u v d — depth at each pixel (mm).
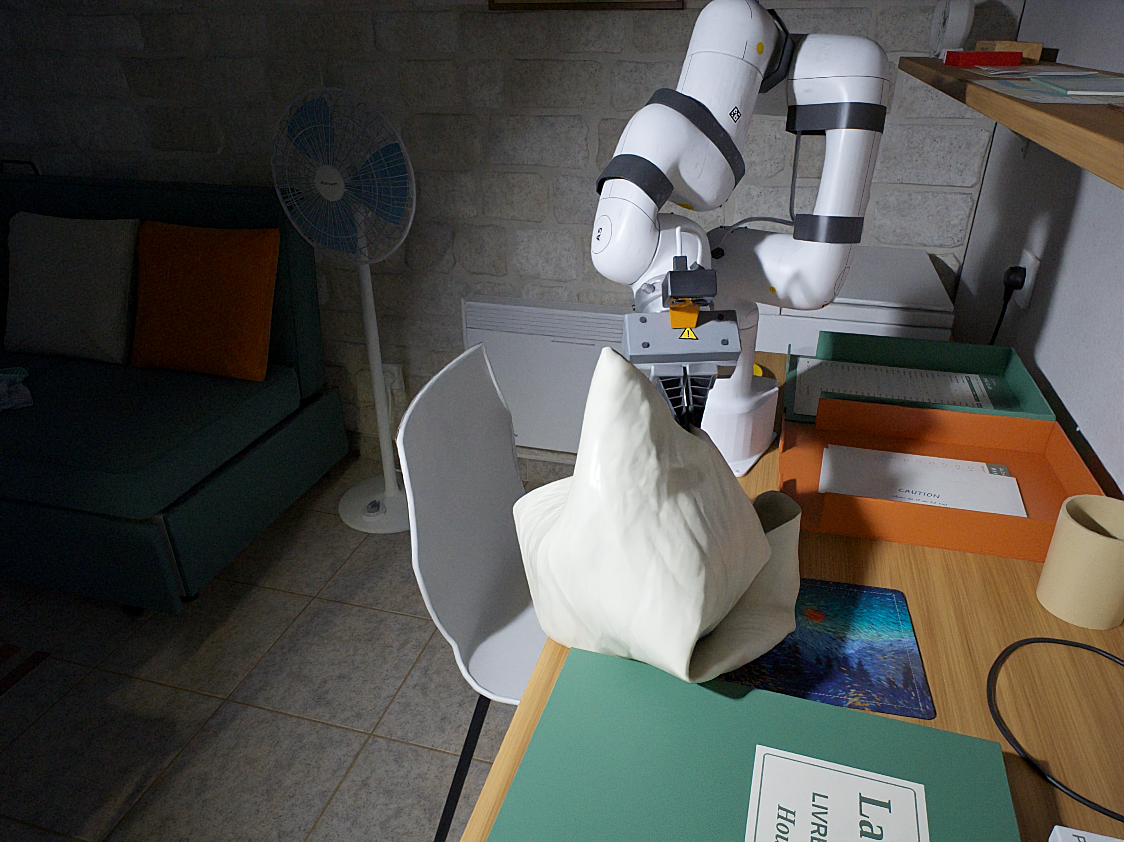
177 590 1750
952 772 526
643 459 589
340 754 1481
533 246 2034
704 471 640
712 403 942
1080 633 698
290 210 2010
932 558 796
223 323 1939
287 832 1338
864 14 1607
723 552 610
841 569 781
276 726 1541
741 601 709
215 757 1476
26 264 2082
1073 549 687
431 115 1950
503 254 2069
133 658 1708
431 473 1049
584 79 1813
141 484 1614
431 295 2178
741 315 894
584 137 1872
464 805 1383
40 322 2088
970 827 490
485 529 1231
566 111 1863
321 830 1341
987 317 1510
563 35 1778
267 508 2034
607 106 1832
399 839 1326
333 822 1355
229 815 1368
